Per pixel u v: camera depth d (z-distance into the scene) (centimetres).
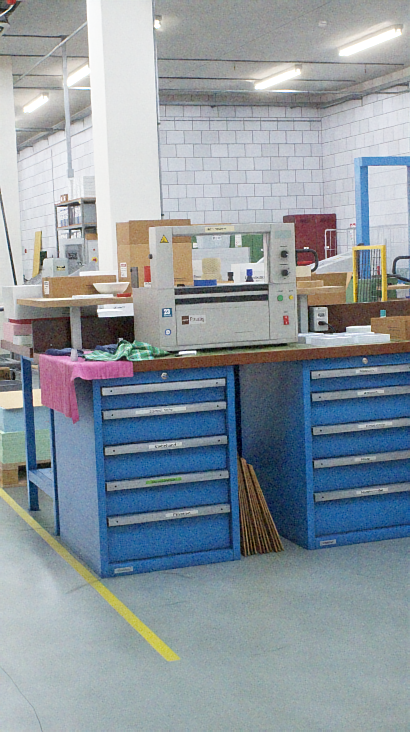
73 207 2025.6
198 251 1181.5
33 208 2556.6
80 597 425.1
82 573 457.8
